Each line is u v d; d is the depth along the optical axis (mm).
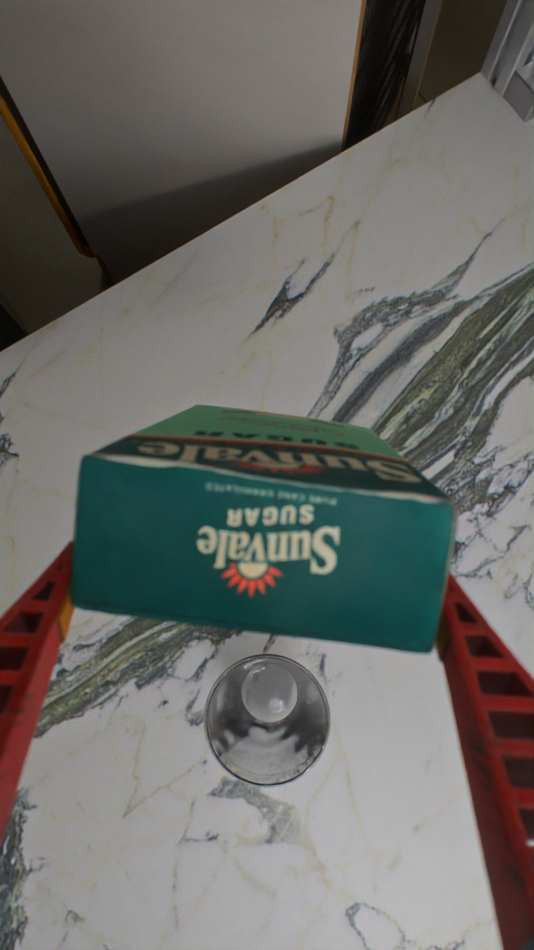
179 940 549
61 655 598
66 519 623
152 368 651
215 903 554
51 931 553
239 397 643
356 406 638
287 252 672
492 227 672
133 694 589
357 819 564
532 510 613
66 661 597
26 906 557
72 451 636
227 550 150
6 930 554
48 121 948
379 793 567
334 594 151
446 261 666
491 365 642
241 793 570
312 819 565
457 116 699
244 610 153
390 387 640
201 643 597
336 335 653
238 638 597
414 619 152
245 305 662
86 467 149
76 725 585
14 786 130
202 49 696
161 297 666
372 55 823
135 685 591
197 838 564
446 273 663
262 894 554
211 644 596
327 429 250
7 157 1518
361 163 690
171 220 1075
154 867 561
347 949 544
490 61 686
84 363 654
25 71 859
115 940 550
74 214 1204
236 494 148
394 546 148
